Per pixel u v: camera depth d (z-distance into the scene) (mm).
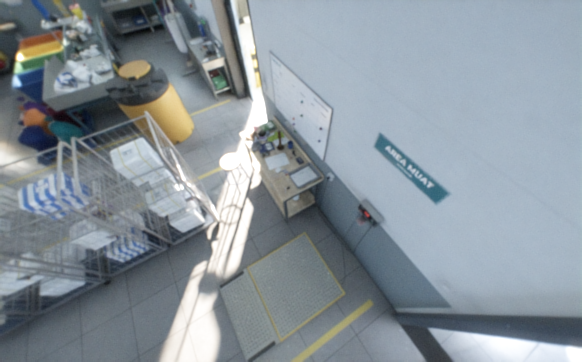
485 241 1178
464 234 1277
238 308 2740
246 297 2792
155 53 6284
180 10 6512
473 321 1451
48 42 5103
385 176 1668
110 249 2454
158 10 5397
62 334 2648
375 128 1520
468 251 1308
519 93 784
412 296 2170
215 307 2767
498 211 1043
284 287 2834
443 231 1410
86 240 2279
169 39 6626
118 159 2146
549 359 2420
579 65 641
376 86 1340
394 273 2279
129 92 3299
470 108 944
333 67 1611
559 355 2436
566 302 967
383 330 2597
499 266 1174
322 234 3254
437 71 992
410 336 2563
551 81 703
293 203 3303
